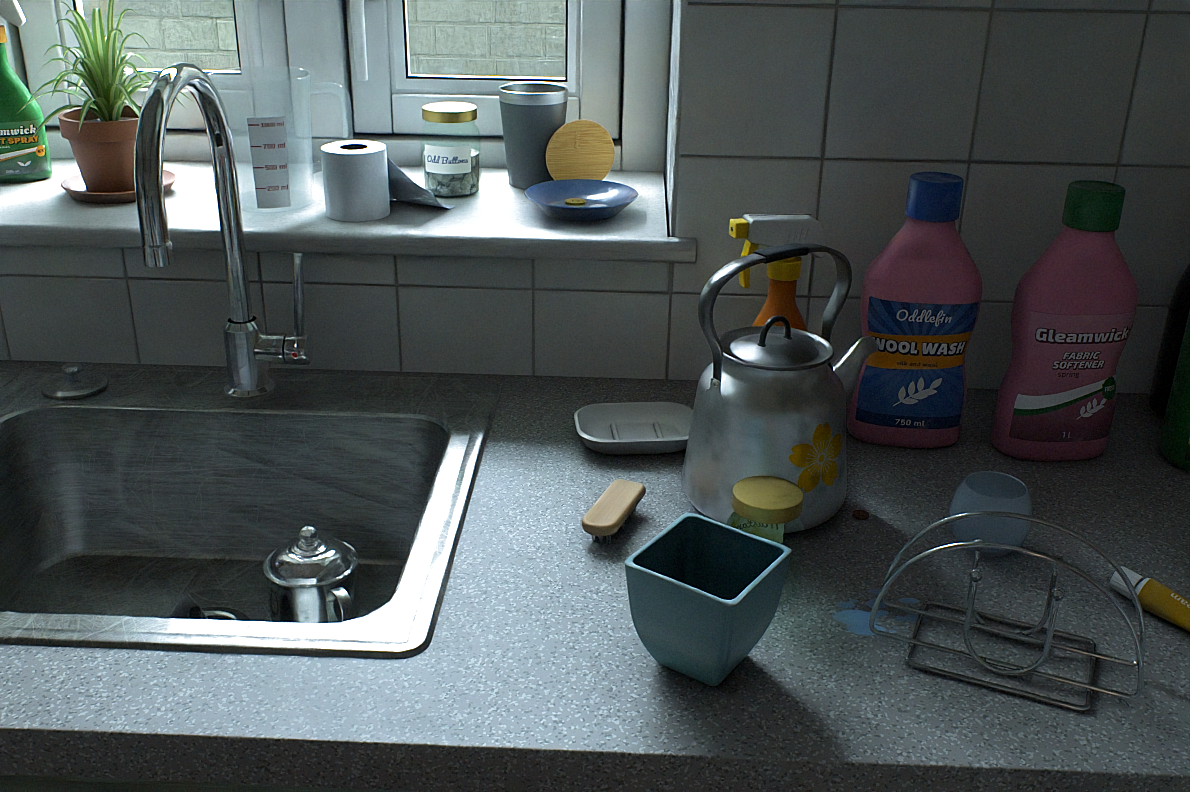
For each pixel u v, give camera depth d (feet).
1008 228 4.082
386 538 4.196
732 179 4.054
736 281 4.202
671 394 4.235
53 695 2.659
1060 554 3.270
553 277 4.226
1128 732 2.593
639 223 4.298
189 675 2.731
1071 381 3.670
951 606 3.006
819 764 2.499
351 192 4.220
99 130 4.332
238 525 4.203
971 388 4.321
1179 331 3.941
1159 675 2.780
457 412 4.052
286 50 4.959
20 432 4.034
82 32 4.300
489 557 3.216
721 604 2.525
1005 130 3.946
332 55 4.905
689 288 4.220
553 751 2.517
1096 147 3.956
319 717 2.602
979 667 2.799
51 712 2.606
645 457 3.777
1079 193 3.483
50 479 4.141
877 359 3.771
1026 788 2.501
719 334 4.287
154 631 2.872
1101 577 3.166
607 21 4.853
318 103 4.989
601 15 4.844
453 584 3.093
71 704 2.631
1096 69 3.854
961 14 3.804
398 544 4.202
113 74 4.362
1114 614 3.007
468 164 4.547
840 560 3.226
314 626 2.900
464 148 4.512
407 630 2.890
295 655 2.806
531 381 4.326
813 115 3.954
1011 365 3.757
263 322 4.348
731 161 4.029
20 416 4.026
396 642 2.842
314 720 2.593
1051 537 3.354
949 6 3.797
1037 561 3.235
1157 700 2.695
